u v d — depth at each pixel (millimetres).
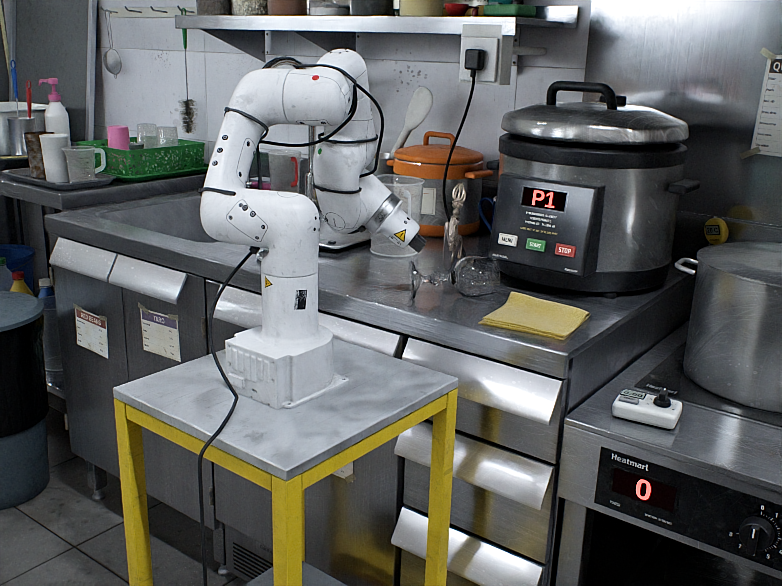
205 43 2480
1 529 2043
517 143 1423
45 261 3349
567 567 1264
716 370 1251
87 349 1960
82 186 2112
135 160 2238
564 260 1370
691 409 1221
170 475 1862
